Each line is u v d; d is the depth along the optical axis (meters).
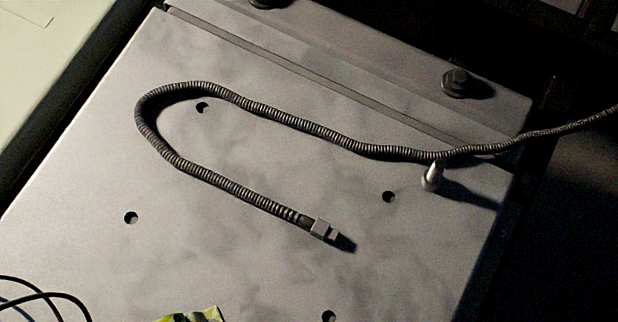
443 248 1.191
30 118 1.244
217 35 1.323
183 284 1.144
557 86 1.411
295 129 1.253
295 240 1.181
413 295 1.160
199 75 1.280
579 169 1.896
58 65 1.279
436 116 1.287
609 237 1.832
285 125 1.255
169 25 1.313
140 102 1.236
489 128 1.284
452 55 1.505
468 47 1.464
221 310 1.133
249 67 1.292
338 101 1.278
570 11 2.074
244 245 1.173
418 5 1.431
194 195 1.199
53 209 1.176
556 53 1.373
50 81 1.267
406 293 1.160
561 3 2.083
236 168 1.221
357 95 1.297
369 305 1.150
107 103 1.250
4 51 1.282
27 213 1.171
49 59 1.282
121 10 1.353
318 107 1.271
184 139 1.234
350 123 1.264
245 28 1.329
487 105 1.300
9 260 1.143
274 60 1.313
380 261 1.177
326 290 1.154
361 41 1.333
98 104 1.248
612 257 1.814
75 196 1.186
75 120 1.235
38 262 1.144
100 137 1.226
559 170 1.892
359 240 1.188
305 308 1.142
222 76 1.282
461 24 1.421
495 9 1.351
